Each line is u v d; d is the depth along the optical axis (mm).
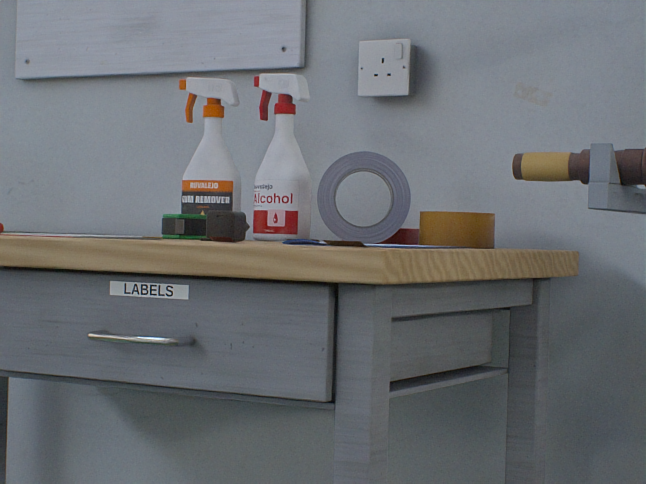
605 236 1904
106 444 2336
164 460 2275
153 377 1509
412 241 1878
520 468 1842
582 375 1919
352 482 1399
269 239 1960
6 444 2353
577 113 1927
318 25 2138
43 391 2407
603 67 1908
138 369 1519
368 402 1391
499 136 1985
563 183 1936
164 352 1502
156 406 2285
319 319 1405
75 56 2355
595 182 1493
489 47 1994
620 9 1897
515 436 1846
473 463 1999
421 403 2042
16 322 1609
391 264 1355
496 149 1987
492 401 1986
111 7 2317
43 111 2414
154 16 2272
